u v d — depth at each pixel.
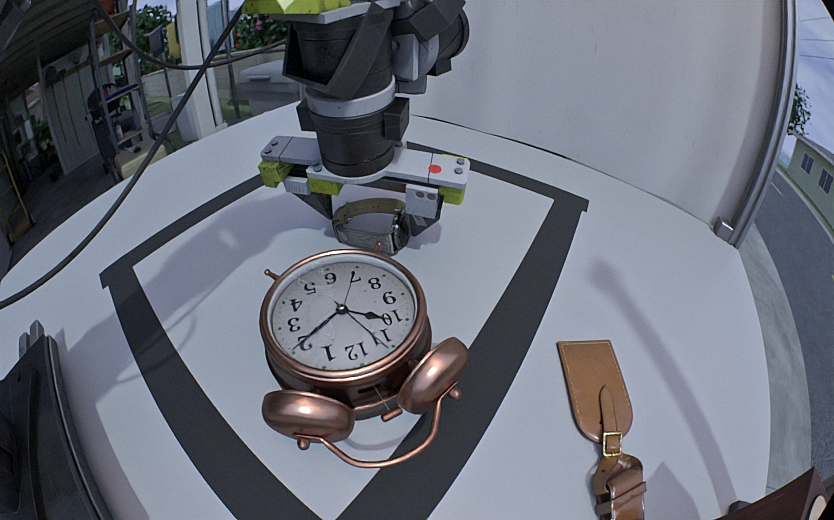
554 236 0.323
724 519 0.057
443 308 0.251
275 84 1.183
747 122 0.235
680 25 0.238
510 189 0.398
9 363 0.143
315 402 0.138
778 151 0.191
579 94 0.424
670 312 0.237
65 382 0.160
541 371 0.205
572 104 0.442
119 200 0.122
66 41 2.389
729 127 0.267
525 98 0.486
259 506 0.133
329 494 0.145
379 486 0.150
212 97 1.405
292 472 0.153
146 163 0.129
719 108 0.268
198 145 0.558
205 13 1.093
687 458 0.130
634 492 0.113
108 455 0.129
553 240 0.318
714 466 0.114
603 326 0.232
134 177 0.126
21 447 0.061
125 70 2.020
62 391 0.147
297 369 0.156
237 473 0.147
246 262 0.289
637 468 0.126
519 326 0.236
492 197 0.381
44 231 1.842
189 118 1.768
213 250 0.303
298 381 0.167
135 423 0.156
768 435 0.104
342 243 0.311
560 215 0.355
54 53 2.644
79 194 2.373
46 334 0.191
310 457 0.161
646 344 0.213
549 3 0.357
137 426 0.155
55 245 0.314
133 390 0.176
